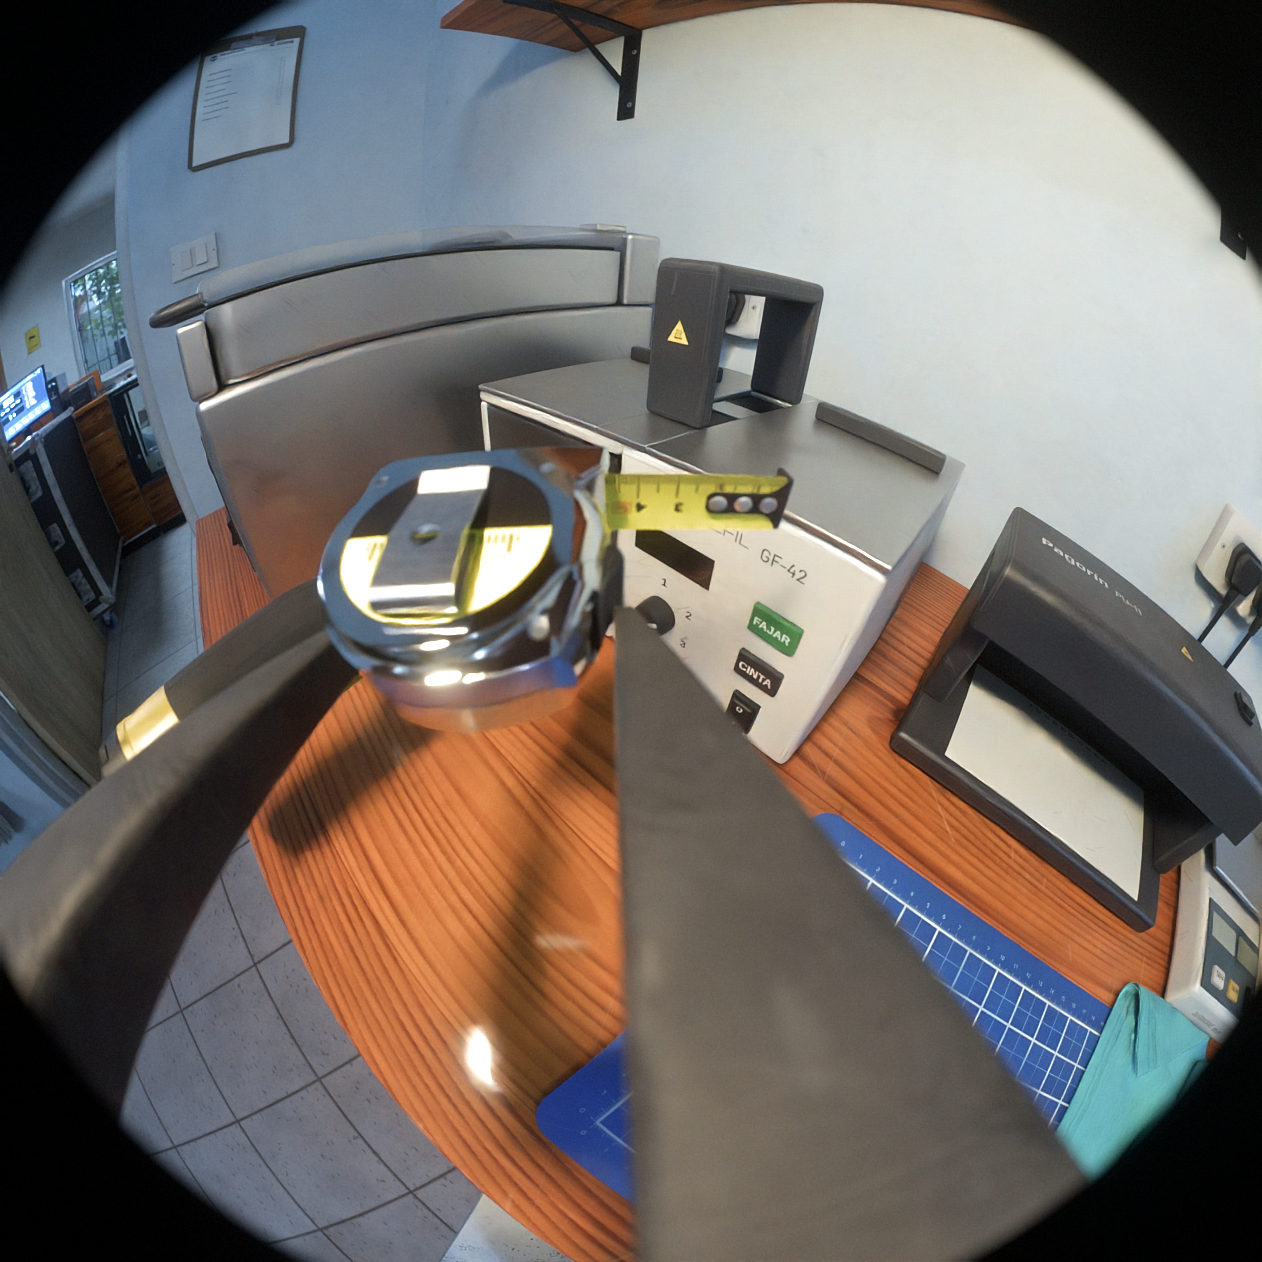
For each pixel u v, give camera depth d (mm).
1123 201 109
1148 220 101
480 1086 126
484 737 260
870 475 211
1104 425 240
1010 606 194
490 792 235
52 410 883
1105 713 165
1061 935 163
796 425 255
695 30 223
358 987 149
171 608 1371
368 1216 258
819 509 176
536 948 178
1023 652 195
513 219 579
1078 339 222
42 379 770
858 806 240
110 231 926
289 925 161
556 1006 159
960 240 249
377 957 162
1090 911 169
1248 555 139
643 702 65
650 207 432
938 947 173
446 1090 122
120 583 1457
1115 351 200
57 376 831
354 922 172
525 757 253
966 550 402
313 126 398
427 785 233
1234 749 99
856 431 256
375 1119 453
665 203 417
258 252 523
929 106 173
